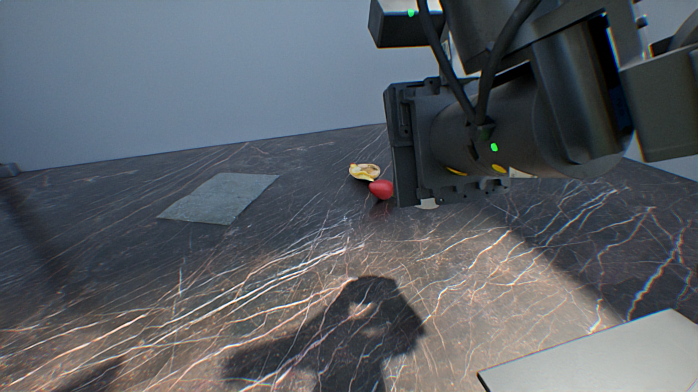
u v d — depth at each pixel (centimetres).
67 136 76.6
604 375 22.8
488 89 13.9
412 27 21.8
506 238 43.2
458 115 20.1
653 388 21.8
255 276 39.4
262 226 49.4
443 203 24.9
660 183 54.1
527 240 42.6
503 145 15.9
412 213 50.3
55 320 35.0
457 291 35.3
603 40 13.7
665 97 10.4
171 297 37.1
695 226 43.2
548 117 13.8
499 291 35.0
